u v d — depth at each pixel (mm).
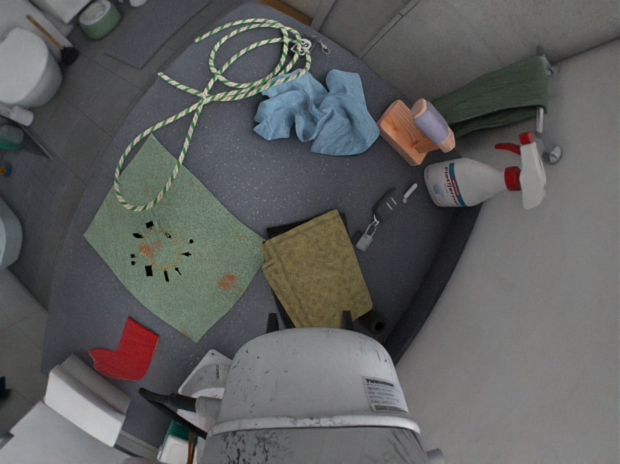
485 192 317
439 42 543
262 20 333
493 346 258
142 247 322
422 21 503
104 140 985
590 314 142
